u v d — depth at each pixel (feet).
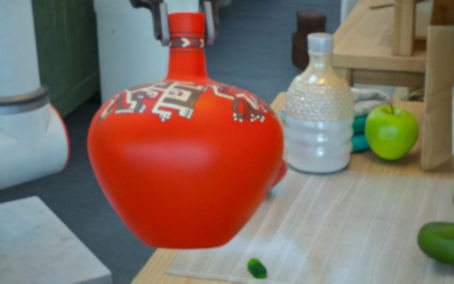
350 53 6.420
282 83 15.257
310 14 15.571
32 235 5.591
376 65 6.384
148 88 3.213
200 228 3.187
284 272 4.196
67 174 12.169
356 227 4.572
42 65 12.500
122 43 13.316
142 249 10.324
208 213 3.158
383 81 6.440
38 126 5.275
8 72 5.160
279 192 4.943
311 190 4.957
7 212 5.874
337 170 5.150
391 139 5.174
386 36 6.772
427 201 4.814
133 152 3.100
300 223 4.620
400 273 4.170
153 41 13.020
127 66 13.385
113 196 3.236
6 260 5.324
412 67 6.325
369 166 5.236
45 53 12.551
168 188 3.104
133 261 10.088
